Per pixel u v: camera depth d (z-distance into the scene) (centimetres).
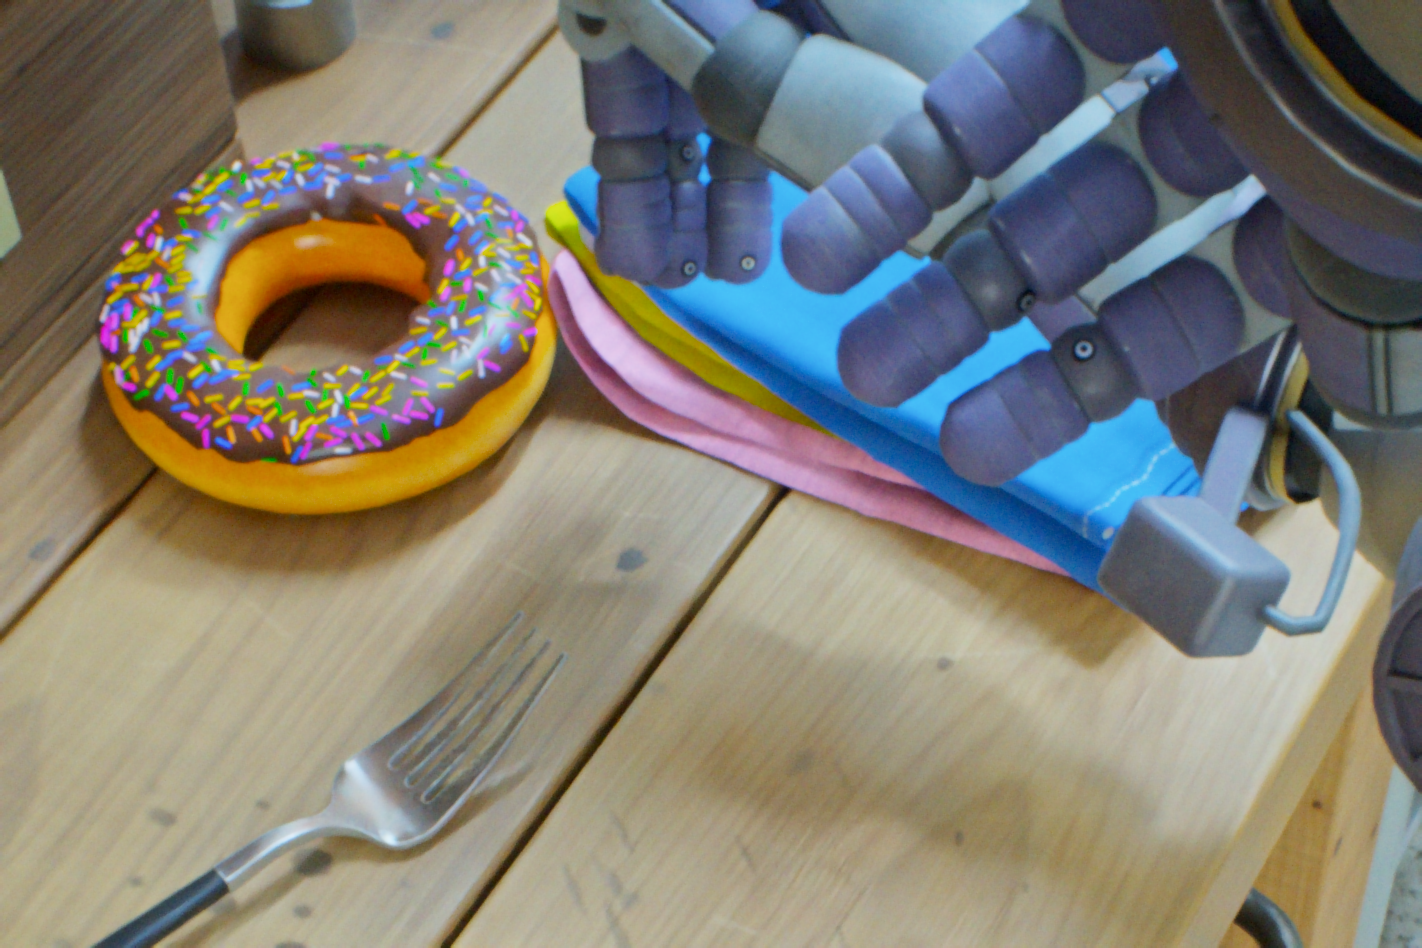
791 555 65.7
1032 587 64.9
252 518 66.9
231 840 61.5
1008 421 44.5
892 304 44.7
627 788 62.0
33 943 60.1
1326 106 27.4
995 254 44.4
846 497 66.4
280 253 68.8
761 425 67.3
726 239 63.0
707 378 68.1
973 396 44.7
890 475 66.4
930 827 61.1
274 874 61.0
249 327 69.1
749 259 63.1
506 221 67.9
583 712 63.3
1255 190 54.4
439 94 75.5
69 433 68.7
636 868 60.8
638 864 60.8
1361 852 98.6
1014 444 44.6
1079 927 59.5
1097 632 64.1
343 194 68.4
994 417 44.5
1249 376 53.4
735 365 67.3
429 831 61.0
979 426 44.5
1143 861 60.4
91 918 60.5
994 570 65.3
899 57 54.8
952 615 64.5
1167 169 43.5
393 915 60.3
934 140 43.3
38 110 65.5
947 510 65.8
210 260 67.6
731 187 62.7
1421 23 23.9
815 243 43.6
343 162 69.1
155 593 65.7
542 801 62.0
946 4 54.6
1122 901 59.9
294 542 66.5
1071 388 44.4
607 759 62.5
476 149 74.2
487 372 65.2
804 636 64.3
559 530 66.4
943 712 62.9
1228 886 61.8
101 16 66.2
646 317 68.7
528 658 64.2
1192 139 42.8
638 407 68.0
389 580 65.7
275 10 74.7
